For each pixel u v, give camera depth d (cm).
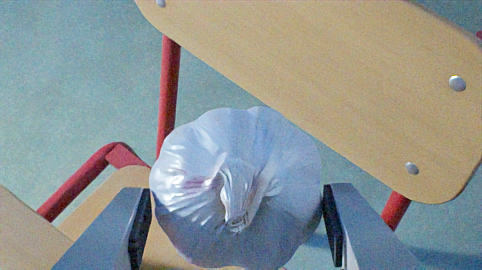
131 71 135.1
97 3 141.4
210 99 132.0
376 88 53.9
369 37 51.4
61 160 128.6
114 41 137.8
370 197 122.9
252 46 59.7
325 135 60.6
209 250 20.5
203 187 19.9
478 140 50.9
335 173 125.0
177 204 20.4
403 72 51.4
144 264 79.7
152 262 79.7
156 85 133.7
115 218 19.6
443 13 136.4
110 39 138.0
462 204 121.6
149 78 134.3
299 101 60.1
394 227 64.6
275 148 20.2
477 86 48.2
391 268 16.3
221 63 63.7
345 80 55.4
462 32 46.8
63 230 81.7
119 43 137.6
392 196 61.8
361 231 18.3
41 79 135.3
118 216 19.7
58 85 134.6
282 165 20.0
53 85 134.7
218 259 20.9
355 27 51.7
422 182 56.7
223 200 19.2
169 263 79.6
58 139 130.3
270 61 59.4
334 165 125.6
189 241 20.6
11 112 132.9
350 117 57.4
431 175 55.7
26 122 131.9
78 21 140.0
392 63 51.5
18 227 53.5
